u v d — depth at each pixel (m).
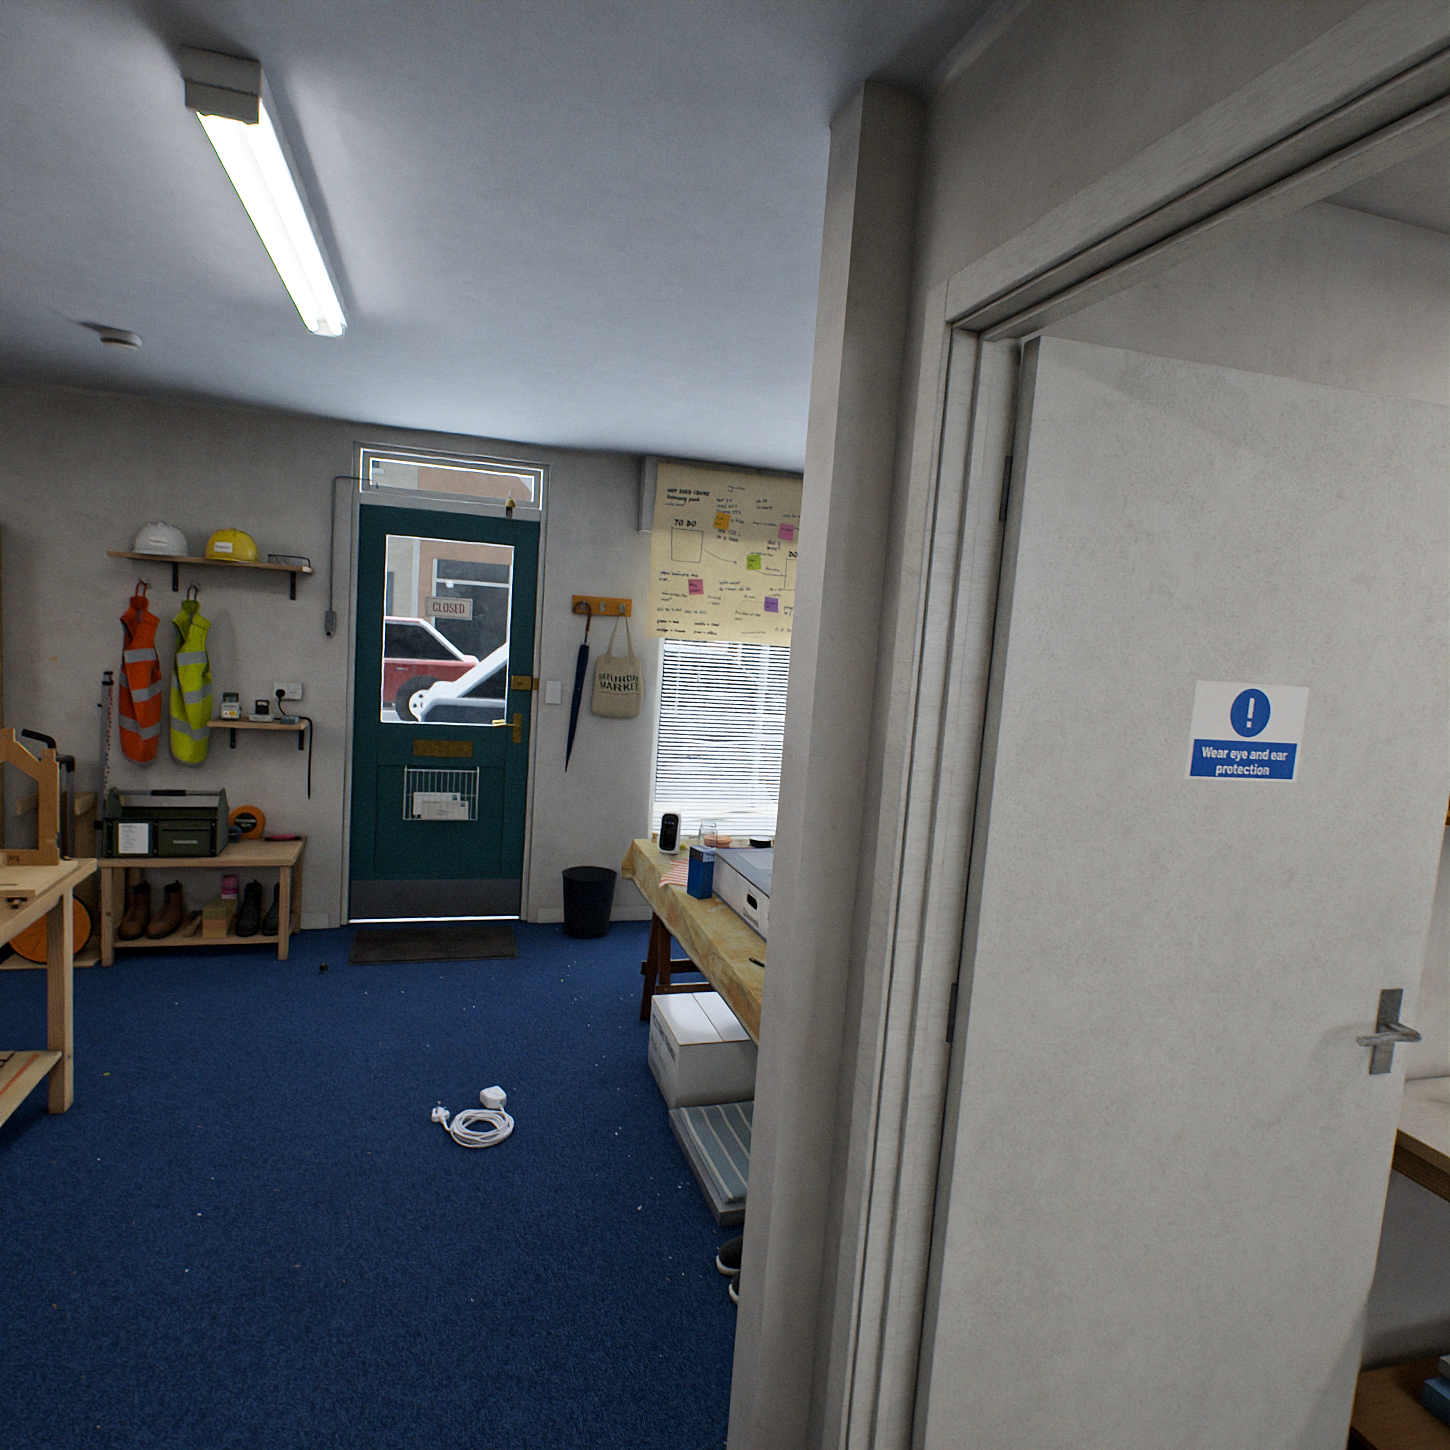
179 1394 1.840
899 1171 1.388
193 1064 3.109
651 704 4.801
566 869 4.695
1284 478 1.370
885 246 1.366
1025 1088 1.386
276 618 4.242
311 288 2.265
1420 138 0.731
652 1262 2.315
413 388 3.464
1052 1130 1.408
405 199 1.834
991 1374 1.435
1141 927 1.404
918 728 1.312
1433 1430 1.778
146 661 3.972
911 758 1.323
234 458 4.113
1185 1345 1.530
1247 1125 1.506
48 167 1.807
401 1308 2.105
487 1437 1.794
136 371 3.517
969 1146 1.373
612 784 4.794
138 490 4.023
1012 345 1.281
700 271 2.099
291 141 1.632
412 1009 3.648
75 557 3.986
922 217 1.353
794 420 3.536
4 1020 3.318
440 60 1.355
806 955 1.474
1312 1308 1.594
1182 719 1.376
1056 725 1.323
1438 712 1.502
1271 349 1.586
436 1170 2.626
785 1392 1.565
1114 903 1.386
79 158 1.758
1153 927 1.410
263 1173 2.556
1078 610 1.309
